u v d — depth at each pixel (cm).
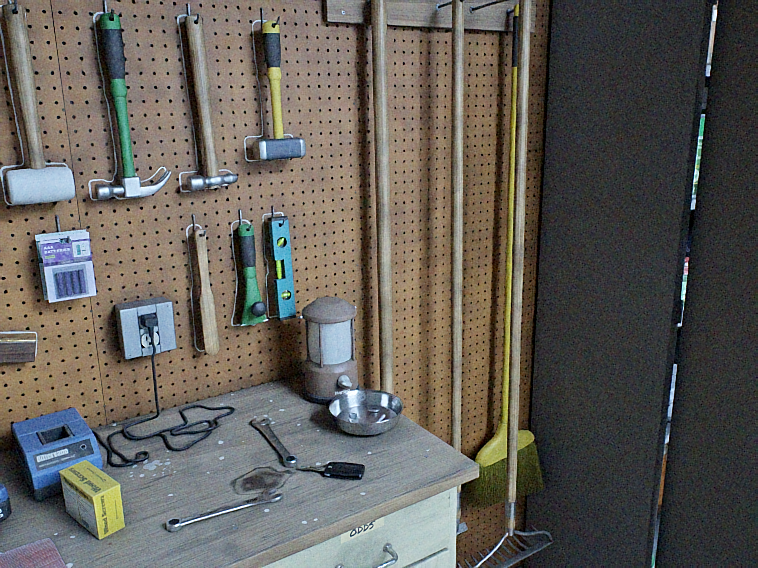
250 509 106.2
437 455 121.3
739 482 145.7
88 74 119.8
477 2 161.4
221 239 140.3
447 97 164.9
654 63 153.7
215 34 139.8
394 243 165.4
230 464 119.4
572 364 189.2
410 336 174.7
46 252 116.2
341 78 147.7
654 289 162.9
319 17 141.8
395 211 163.5
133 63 123.5
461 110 154.4
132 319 128.0
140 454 123.2
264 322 150.1
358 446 124.9
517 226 157.8
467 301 183.4
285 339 154.0
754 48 133.4
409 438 127.5
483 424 197.7
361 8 144.6
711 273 150.2
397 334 172.2
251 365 150.6
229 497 109.5
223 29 131.2
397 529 114.0
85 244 119.4
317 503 107.5
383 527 112.1
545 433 202.8
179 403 142.9
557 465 200.6
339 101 148.7
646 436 171.7
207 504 107.7
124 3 120.5
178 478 115.3
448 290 178.7
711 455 154.2
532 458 202.6
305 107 144.4
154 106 127.2
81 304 127.5
